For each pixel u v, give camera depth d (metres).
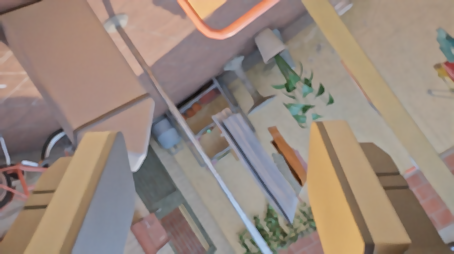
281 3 4.365
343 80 5.411
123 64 1.959
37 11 1.904
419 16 5.121
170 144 5.794
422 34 5.131
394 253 0.062
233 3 3.484
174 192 5.562
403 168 5.331
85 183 0.074
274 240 5.779
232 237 6.017
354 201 0.068
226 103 5.847
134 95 1.933
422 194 5.465
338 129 0.086
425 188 5.449
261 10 0.977
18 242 0.069
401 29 5.183
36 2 1.942
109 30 2.524
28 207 0.076
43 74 1.834
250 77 5.722
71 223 0.066
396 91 5.264
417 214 0.071
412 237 0.067
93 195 0.072
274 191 3.168
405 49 5.193
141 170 5.226
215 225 6.002
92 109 1.856
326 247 0.085
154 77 2.503
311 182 0.097
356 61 2.017
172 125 5.864
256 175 3.162
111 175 0.083
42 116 3.243
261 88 5.697
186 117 5.805
